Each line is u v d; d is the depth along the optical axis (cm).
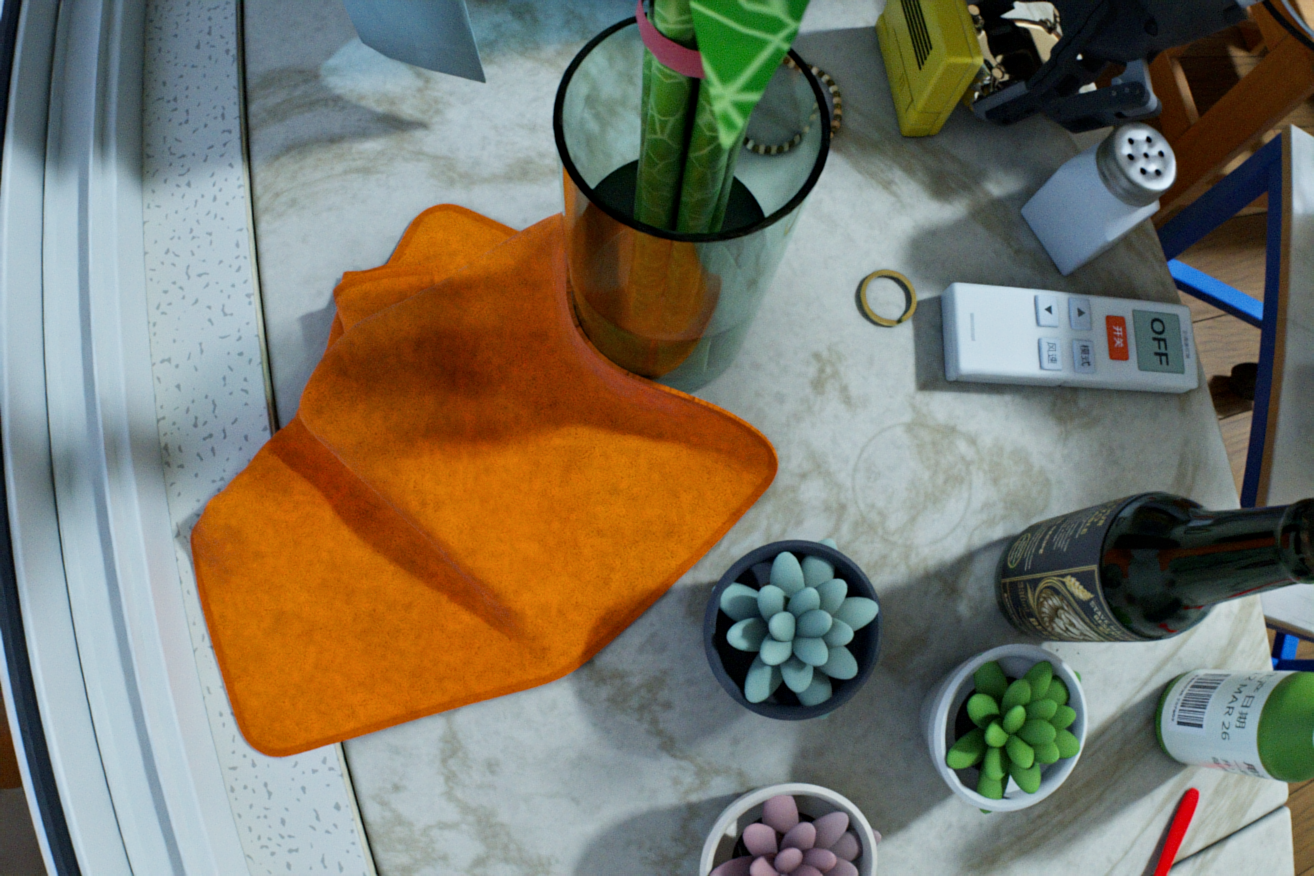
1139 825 43.4
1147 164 40.1
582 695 44.1
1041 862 43.0
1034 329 46.2
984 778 38.5
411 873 42.0
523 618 43.0
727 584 39.5
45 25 43.6
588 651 44.1
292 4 50.8
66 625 38.2
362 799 42.7
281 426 46.1
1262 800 43.7
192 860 37.4
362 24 44.4
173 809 37.4
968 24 42.4
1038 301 46.3
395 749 43.2
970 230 49.3
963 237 49.2
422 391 42.9
